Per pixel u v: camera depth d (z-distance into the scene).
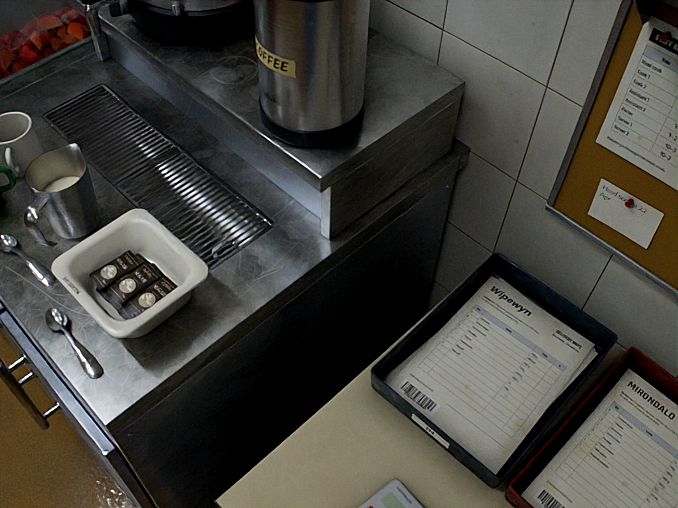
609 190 0.970
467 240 1.321
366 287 1.189
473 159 1.176
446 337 1.084
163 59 1.057
